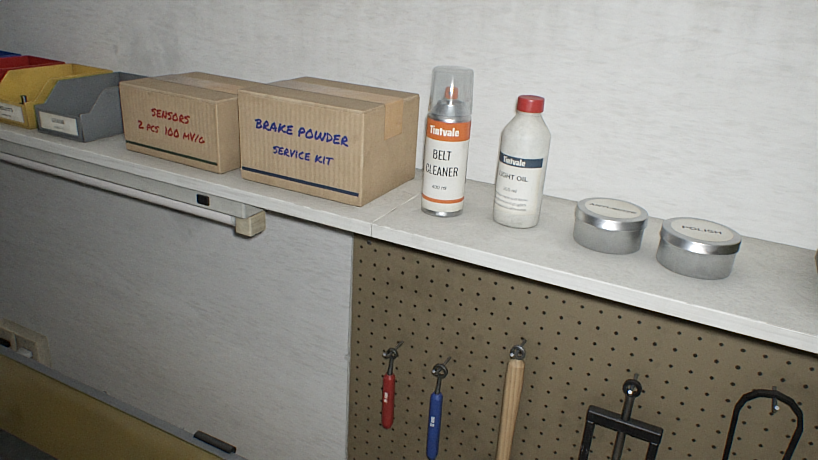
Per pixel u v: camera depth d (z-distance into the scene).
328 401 1.234
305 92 0.844
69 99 1.072
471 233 0.752
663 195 0.829
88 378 1.601
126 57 1.189
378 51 0.950
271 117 0.827
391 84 0.957
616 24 0.790
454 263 0.975
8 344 1.658
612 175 0.850
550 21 0.824
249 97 0.833
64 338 1.593
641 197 0.842
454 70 0.905
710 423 0.870
